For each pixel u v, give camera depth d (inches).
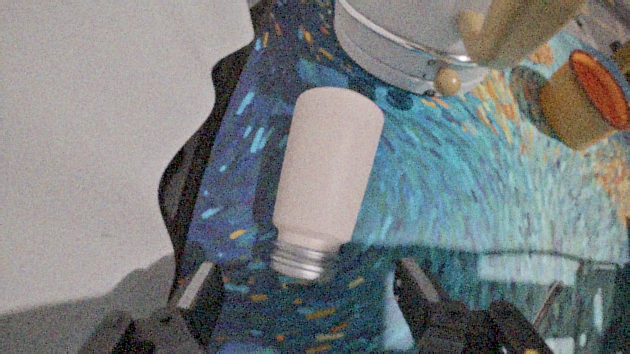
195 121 7.56
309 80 8.49
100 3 2.85
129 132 5.36
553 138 8.29
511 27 3.17
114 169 5.09
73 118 3.59
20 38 2.00
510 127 8.29
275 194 7.27
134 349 2.44
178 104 6.44
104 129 4.54
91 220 3.68
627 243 6.89
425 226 7.10
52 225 2.66
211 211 7.06
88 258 3.35
